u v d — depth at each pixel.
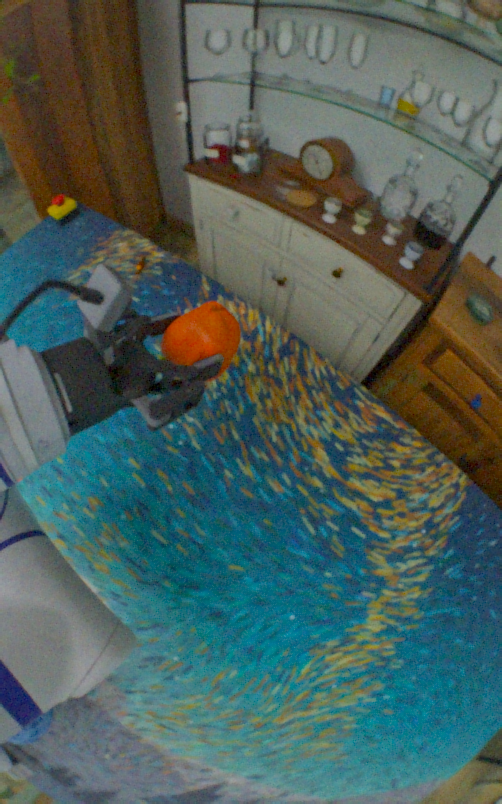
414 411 0.919
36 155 0.709
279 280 1.004
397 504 0.427
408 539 0.405
